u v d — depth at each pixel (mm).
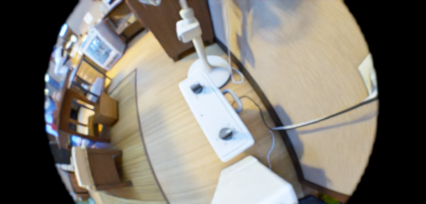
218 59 758
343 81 93
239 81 705
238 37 493
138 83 903
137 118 768
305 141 318
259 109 621
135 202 504
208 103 288
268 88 492
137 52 1145
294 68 260
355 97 61
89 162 290
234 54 678
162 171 593
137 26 1281
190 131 655
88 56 784
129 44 1382
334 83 125
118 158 682
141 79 911
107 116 664
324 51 119
